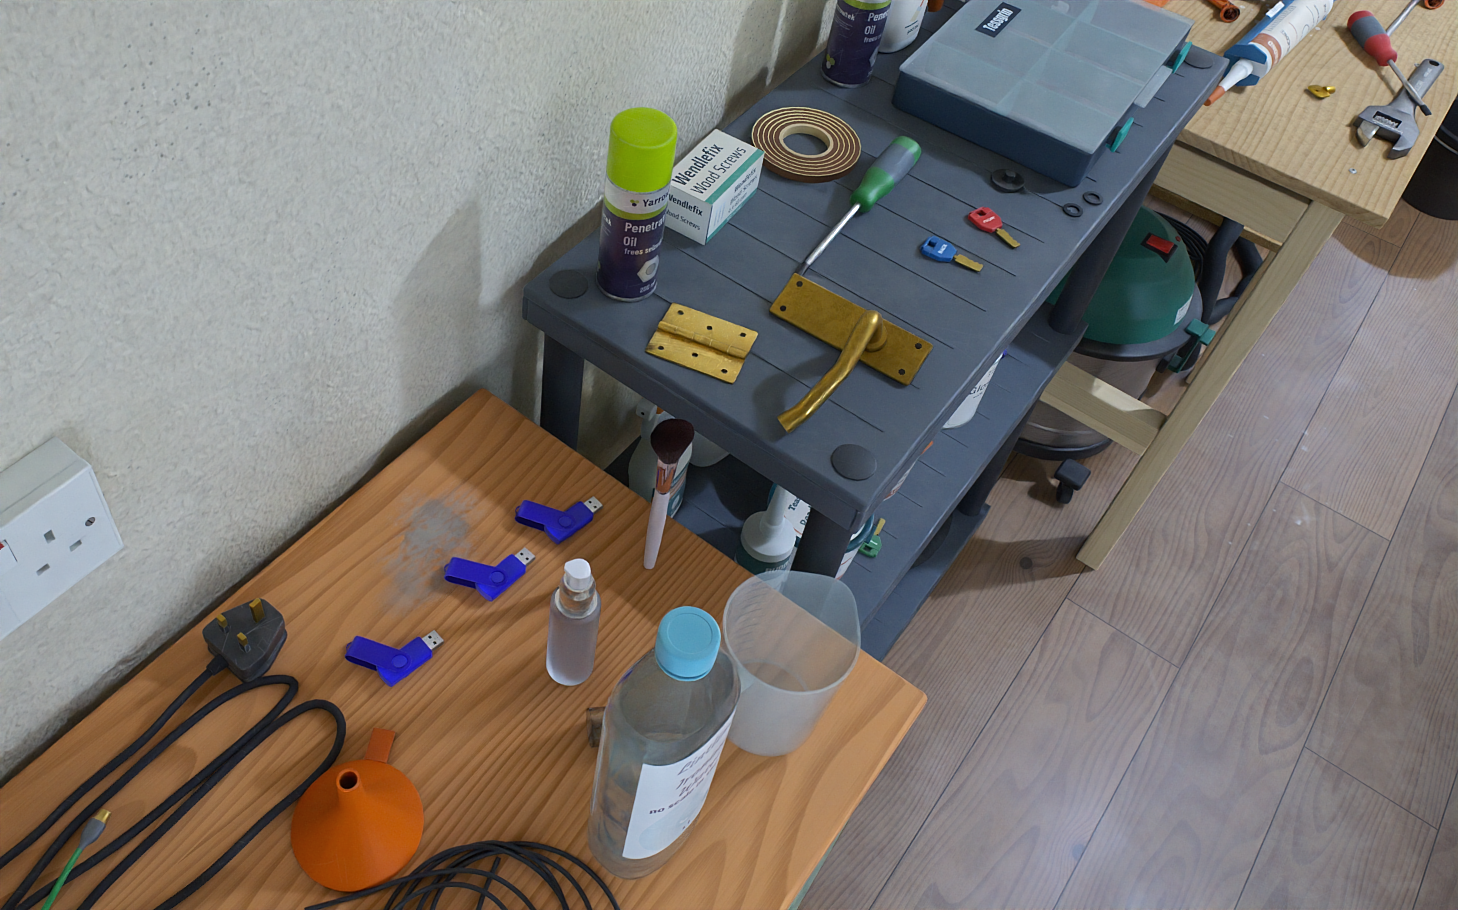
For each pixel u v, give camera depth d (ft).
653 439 2.726
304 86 2.392
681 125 3.846
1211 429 7.229
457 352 3.447
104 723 2.777
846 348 3.037
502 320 3.564
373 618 2.994
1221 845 5.542
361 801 2.522
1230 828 5.598
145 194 2.207
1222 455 7.099
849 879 5.349
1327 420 7.328
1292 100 4.893
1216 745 5.870
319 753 2.757
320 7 2.315
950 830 5.520
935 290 3.419
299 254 2.651
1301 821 5.638
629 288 3.281
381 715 2.826
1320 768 5.820
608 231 3.171
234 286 2.534
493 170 3.101
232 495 2.923
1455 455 7.197
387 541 3.146
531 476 3.310
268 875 2.573
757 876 2.627
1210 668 6.151
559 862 2.624
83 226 2.131
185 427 2.646
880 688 2.942
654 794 2.241
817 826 2.707
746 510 4.545
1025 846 5.489
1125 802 5.654
